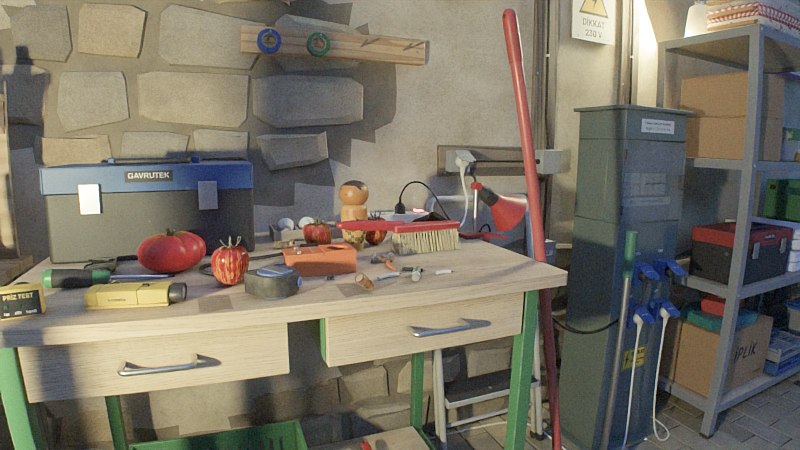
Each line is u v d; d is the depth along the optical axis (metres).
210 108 1.163
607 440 1.192
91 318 0.552
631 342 1.443
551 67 1.527
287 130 1.264
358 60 1.289
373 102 1.345
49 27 0.992
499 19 1.442
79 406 1.135
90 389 0.568
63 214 0.791
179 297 0.615
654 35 1.715
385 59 1.294
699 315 1.600
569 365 1.558
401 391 1.514
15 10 0.961
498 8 1.435
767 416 1.568
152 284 0.628
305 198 1.300
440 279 0.766
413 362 1.335
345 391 1.449
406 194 1.411
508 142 1.522
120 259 0.842
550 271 0.818
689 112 1.374
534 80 1.509
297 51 1.200
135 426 1.202
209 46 1.136
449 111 1.424
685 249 1.964
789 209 1.902
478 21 1.417
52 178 0.776
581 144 1.468
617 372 1.160
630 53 1.657
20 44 0.972
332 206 1.332
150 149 1.126
